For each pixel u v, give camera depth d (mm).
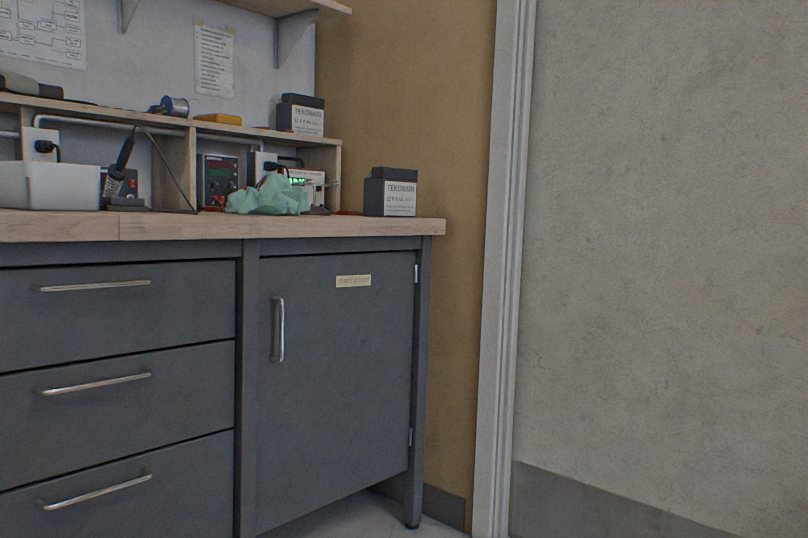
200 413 1321
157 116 1563
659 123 1475
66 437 1129
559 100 1636
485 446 1769
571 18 1603
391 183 1673
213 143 1914
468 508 1841
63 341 1109
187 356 1286
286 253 1425
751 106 1350
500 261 1701
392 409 1770
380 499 2042
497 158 1689
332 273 1555
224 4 1899
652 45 1476
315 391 1551
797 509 1340
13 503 1078
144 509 1251
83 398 1144
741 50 1358
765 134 1336
